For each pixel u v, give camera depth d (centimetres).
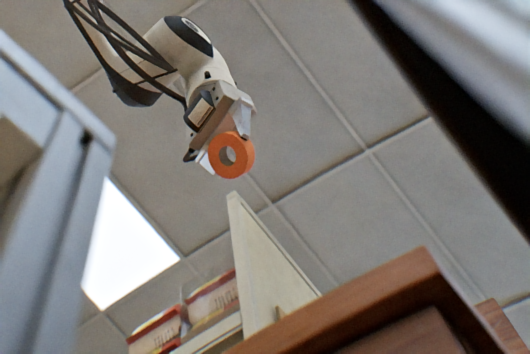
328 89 284.2
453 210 307.5
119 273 323.7
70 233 24.1
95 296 329.0
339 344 42.3
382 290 41.4
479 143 33.7
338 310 42.3
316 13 269.5
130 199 307.1
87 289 327.3
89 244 24.6
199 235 315.9
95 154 29.5
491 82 10.7
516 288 323.2
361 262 320.4
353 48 275.7
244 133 74.1
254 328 115.7
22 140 26.3
